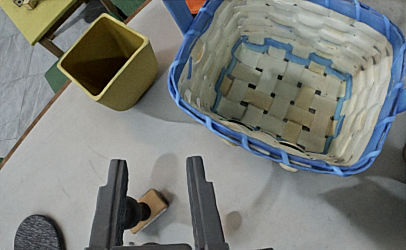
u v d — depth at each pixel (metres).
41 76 1.630
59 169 0.348
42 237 0.313
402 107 0.171
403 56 0.183
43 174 0.352
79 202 0.328
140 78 0.301
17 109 1.601
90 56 0.316
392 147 0.269
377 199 0.258
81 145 0.351
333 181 0.274
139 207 0.249
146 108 0.346
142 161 0.326
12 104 1.626
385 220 0.250
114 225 0.136
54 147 0.360
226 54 0.296
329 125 0.287
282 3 0.238
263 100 0.313
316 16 0.234
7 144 1.540
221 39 0.271
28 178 0.356
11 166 0.370
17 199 0.351
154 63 0.305
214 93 0.305
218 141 0.314
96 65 0.332
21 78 1.676
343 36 0.238
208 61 0.265
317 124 0.291
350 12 0.206
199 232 0.135
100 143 0.346
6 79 1.714
